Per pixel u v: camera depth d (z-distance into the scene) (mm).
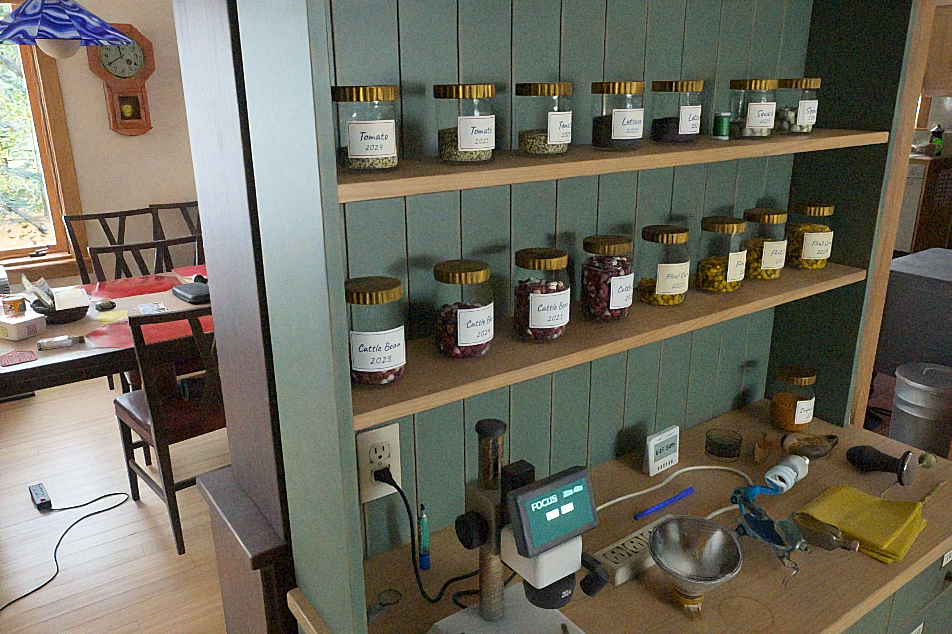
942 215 6535
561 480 797
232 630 1323
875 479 1336
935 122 6595
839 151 1427
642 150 1054
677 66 1245
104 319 2759
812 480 1335
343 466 835
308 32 691
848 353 1489
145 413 2664
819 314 1525
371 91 796
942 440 3151
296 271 832
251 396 1080
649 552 1090
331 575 933
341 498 851
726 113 1193
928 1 1702
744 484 1325
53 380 2459
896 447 1449
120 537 2718
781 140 1188
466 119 872
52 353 2429
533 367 974
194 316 2434
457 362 981
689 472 1367
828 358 1527
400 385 912
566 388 1287
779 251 1327
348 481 844
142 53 4163
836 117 1419
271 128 813
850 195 1425
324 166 732
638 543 1111
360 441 1059
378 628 988
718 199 1398
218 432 3520
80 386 4069
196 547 2655
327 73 710
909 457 1291
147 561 2581
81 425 3607
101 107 4207
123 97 4178
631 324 1126
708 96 1309
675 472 1353
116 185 4353
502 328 1114
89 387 4055
